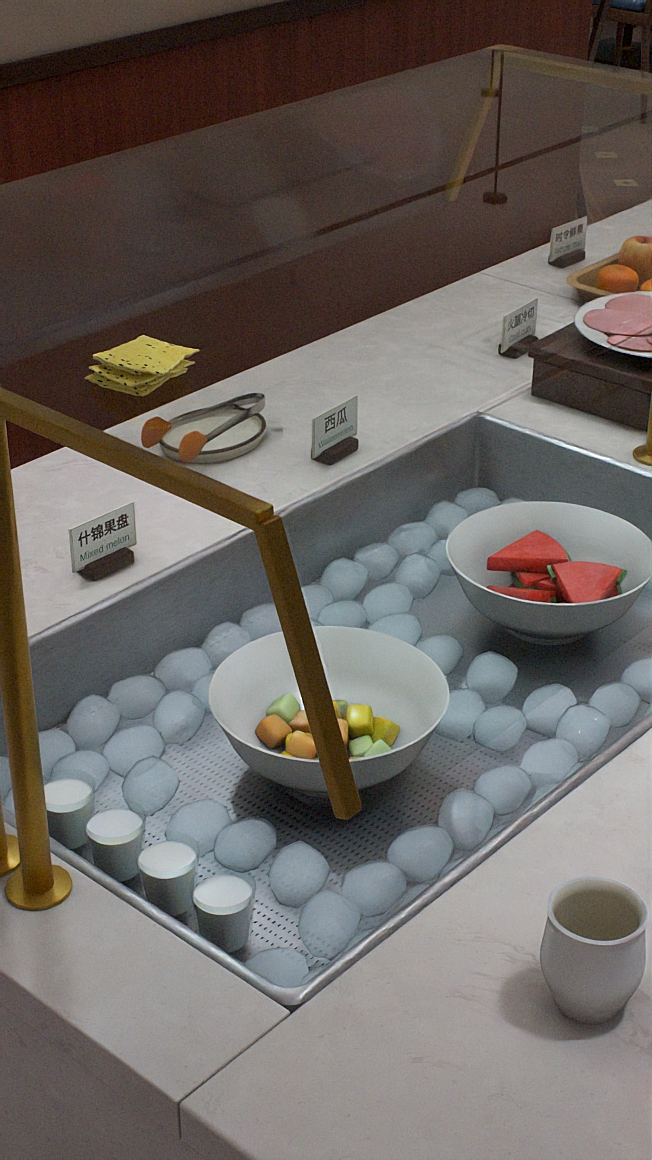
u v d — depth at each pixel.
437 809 1.654
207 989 1.289
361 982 1.296
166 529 1.924
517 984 1.294
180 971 1.306
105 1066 1.246
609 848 1.435
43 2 3.325
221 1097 1.196
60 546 1.889
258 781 1.693
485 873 1.407
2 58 3.297
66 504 1.977
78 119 3.492
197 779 1.695
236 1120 1.178
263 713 1.736
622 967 1.218
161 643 1.864
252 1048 1.237
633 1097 1.197
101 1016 1.264
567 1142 1.162
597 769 1.535
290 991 1.284
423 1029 1.253
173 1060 1.226
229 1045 1.239
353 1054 1.232
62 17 3.372
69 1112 1.355
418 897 1.378
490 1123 1.176
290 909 1.545
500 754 1.733
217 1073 1.217
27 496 1.994
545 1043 1.241
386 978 1.299
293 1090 1.202
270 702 1.747
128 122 3.598
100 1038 1.245
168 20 3.584
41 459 2.080
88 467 2.061
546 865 1.416
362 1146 1.159
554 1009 1.271
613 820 1.468
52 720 1.773
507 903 1.374
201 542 1.898
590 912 1.280
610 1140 1.163
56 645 1.738
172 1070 1.218
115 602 1.786
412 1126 1.174
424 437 2.141
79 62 3.426
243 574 1.933
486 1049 1.236
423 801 1.665
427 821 1.638
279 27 3.841
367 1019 1.262
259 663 1.745
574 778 1.517
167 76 3.636
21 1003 1.303
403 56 4.203
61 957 1.319
